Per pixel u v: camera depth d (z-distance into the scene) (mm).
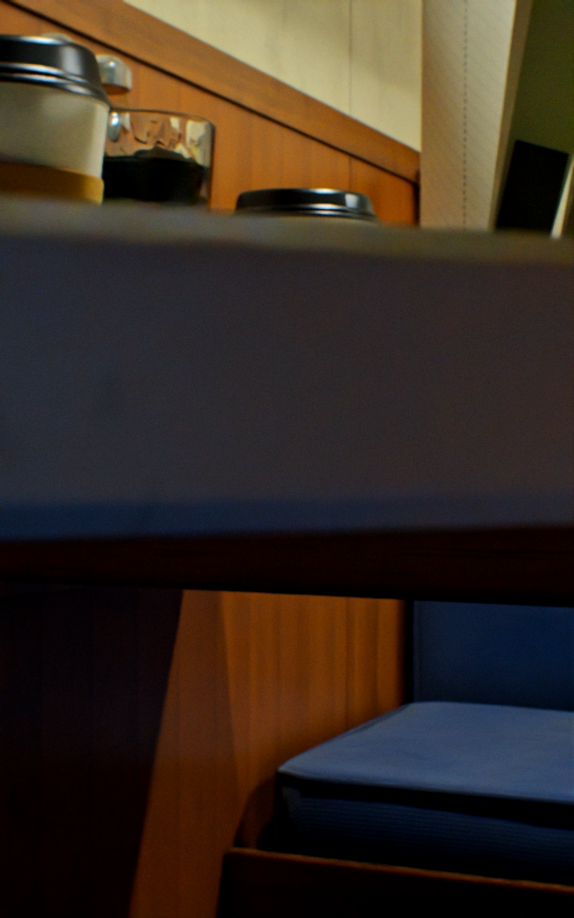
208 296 64
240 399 65
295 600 1357
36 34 971
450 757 1318
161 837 1136
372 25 1512
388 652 1577
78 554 358
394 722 1466
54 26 990
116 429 63
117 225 63
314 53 1380
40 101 423
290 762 1282
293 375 66
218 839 1223
